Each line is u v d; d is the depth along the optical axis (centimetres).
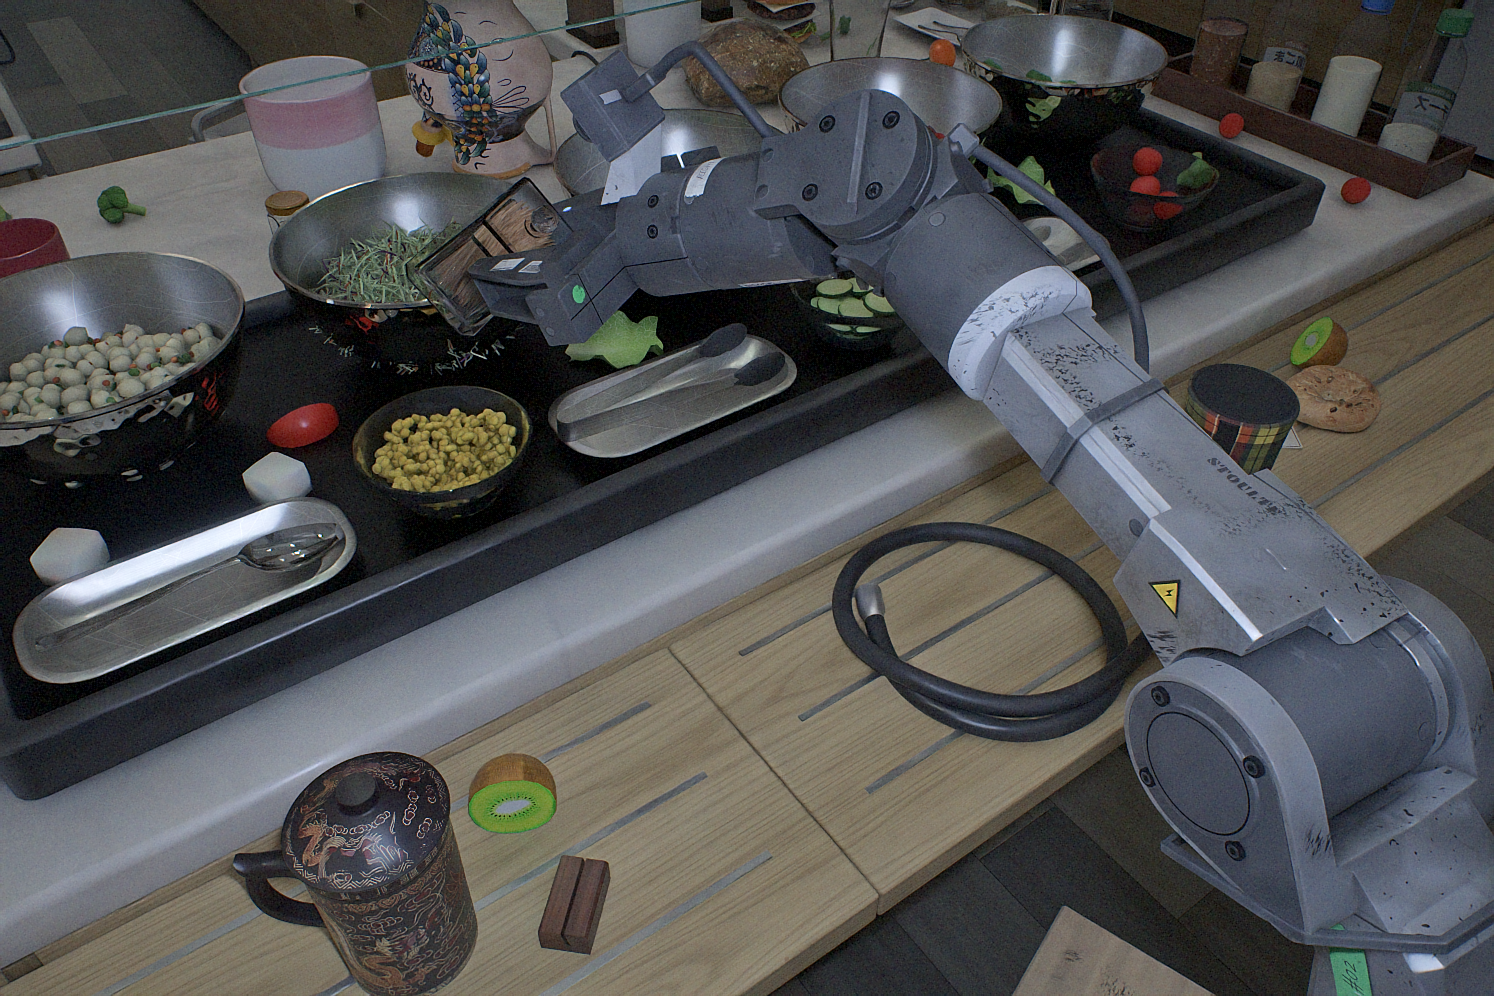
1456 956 31.1
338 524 77.8
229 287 87.1
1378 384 111.2
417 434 80.8
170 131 337.5
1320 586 33.7
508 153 132.4
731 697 80.9
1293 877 31.6
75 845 65.9
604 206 57.0
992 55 135.2
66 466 76.6
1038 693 81.4
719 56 146.5
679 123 112.9
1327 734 32.0
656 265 51.2
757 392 93.0
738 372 89.7
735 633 85.6
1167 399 38.5
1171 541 34.5
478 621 79.6
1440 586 195.4
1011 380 39.8
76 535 75.7
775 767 76.5
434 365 91.9
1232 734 32.0
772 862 70.9
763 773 76.0
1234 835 33.1
